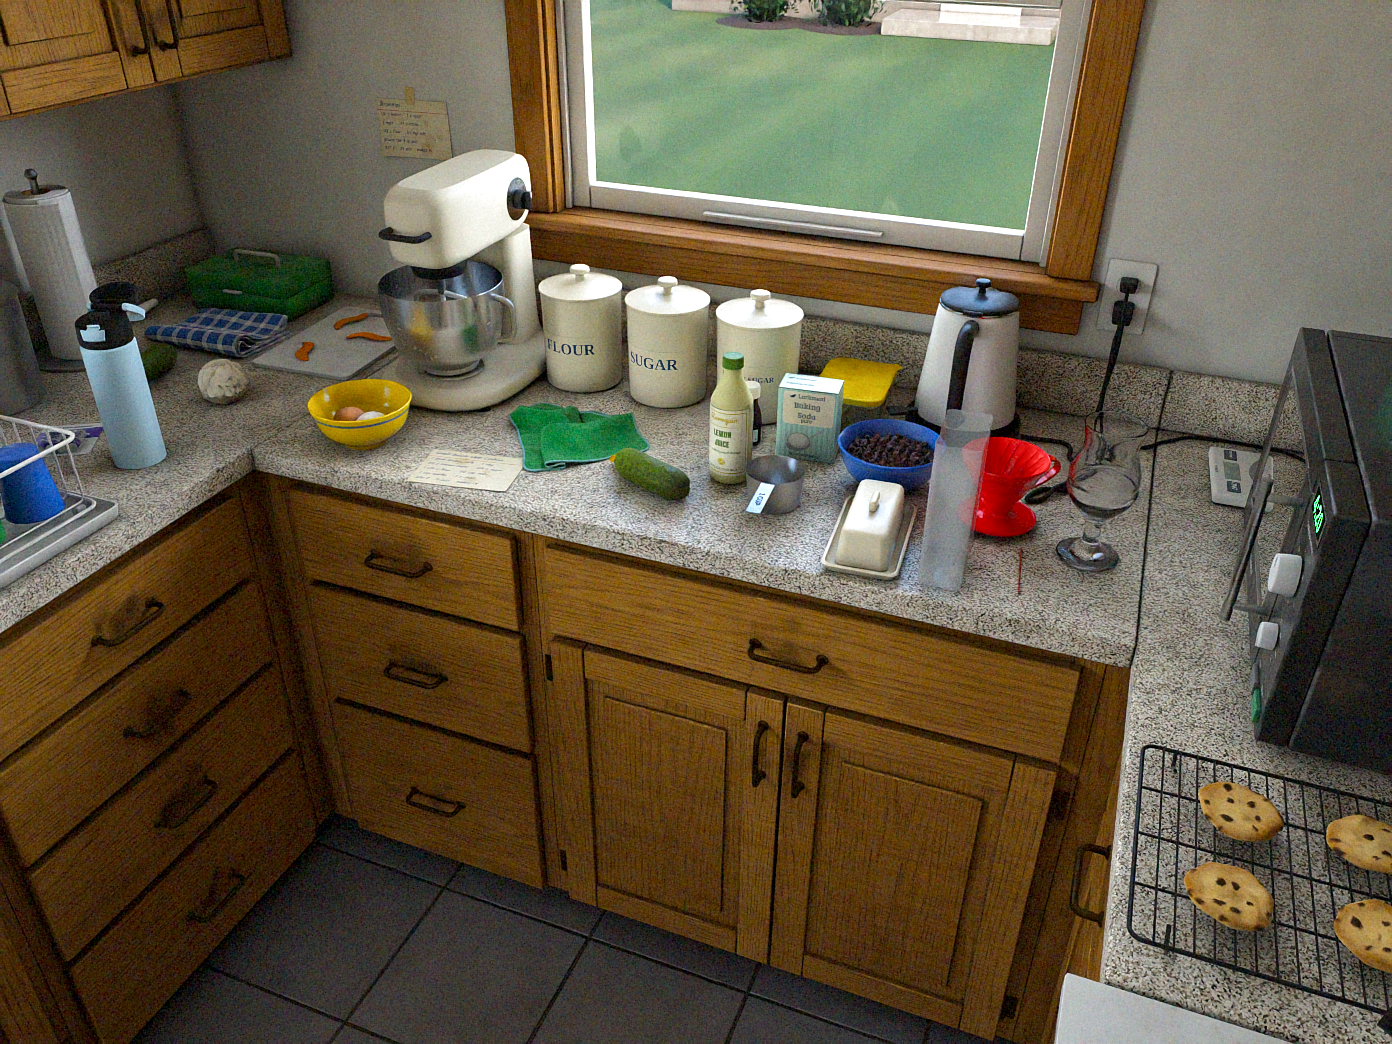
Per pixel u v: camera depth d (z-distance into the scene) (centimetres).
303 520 175.8
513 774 187.1
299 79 209.6
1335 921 94.8
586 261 204.1
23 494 145.3
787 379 166.8
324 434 168.9
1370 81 148.5
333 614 184.2
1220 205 162.3
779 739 160.8
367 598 180.0
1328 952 94.8
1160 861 103.1
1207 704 122.1
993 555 147.4
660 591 155.5
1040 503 159.2
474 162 182.8
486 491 160.6
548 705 178.5
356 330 210.7
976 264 179.9
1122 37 155.2
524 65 189.9
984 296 167.3
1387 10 144.1
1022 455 153.1
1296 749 113.6
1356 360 130.8
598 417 178.0
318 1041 186.1
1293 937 96.1
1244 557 120.4
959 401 163.2
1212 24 151.9
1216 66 154.1
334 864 218.3
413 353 179.1
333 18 200.8
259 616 182.3
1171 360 175.5
